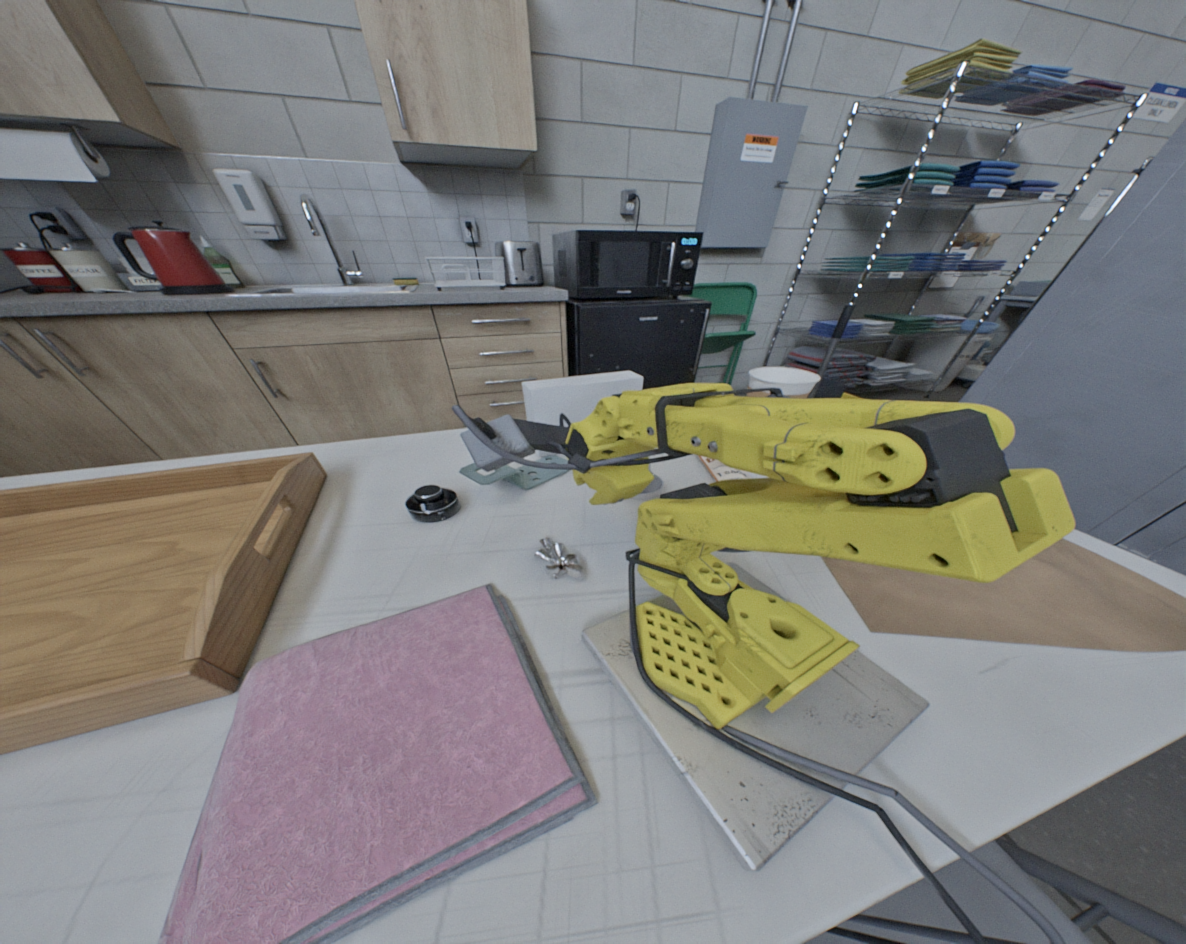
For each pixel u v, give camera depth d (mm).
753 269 2079
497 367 1484
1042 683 236
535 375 1553
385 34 1023
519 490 435
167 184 1278
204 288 1183
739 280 2099
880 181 1707
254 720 207
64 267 1226
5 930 150
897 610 284
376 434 1533
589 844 171
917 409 120
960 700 227
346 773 189
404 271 1631
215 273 1214
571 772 188
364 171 1390
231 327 1160
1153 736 210
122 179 1244
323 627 273
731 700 202
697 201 1773
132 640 256
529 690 222
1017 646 259
